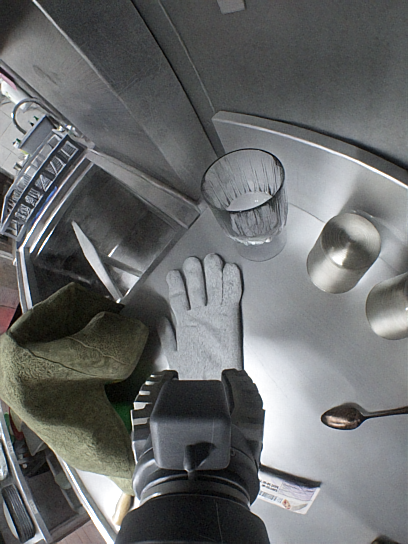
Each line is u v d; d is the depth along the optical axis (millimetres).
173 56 166
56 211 667
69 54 128
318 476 143
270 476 157
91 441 156
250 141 206
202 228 312
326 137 142
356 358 175
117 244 965
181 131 257
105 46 128
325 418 165
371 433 138
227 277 257
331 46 73
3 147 1481
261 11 76
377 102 85
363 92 86
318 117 135
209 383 65
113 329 215
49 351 159
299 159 176
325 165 156
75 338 180
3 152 1512
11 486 493
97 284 947
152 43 150
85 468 148
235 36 107
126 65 154
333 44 71
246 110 188
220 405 51
